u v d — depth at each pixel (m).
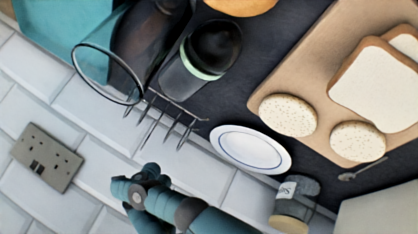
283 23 0.328
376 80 0.256
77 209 0.517
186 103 0.570
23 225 0.465
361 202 0.524
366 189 0.530
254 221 0.621
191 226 0.123
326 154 0.466
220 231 0.117
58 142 0.546
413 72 0.224
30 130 0.534
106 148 0.585
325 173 0.551
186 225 0.127
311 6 0.291
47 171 0.516
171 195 0.138
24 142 0.520
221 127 0.547
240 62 0.415
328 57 0.313
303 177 0.581
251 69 0.416
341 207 0.578
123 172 0.576
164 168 0.607
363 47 0.236
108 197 0.547
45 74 0.598
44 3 0.495
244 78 0.438
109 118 0.610
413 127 0.323
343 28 0.273
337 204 0.640
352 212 0.533
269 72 0.404
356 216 0.513
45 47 0.587
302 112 0.381
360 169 0.478
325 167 0.534
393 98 0.261
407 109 0.261
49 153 0.531
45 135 0.541
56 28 0.551
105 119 0.607
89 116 0.597
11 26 0.613
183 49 0.358
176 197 0.137
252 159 0.622
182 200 0.135
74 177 0.540
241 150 0.616
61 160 0.534
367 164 0.464
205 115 0.574
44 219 0.486
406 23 0.228
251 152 0.604
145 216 0.149
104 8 0.438
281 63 0.364
